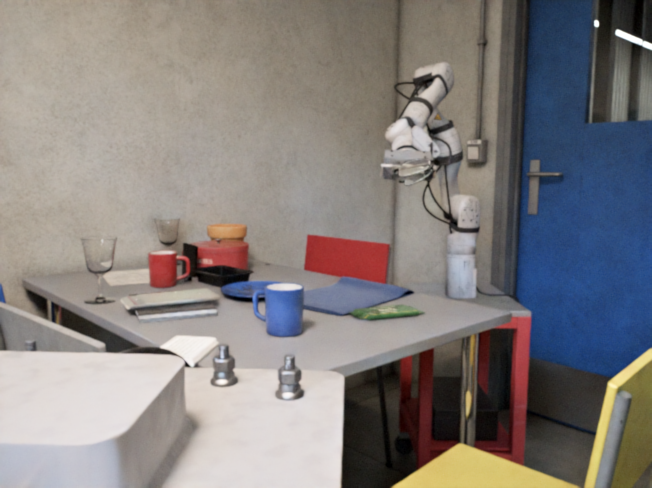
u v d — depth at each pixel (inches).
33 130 68.77
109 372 17.52
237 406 20.73
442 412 70.91
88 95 72.71
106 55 73.77
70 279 68.22
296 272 73.92
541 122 94.22
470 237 72.57
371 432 92.66
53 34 69.28
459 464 47.52
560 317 94.36
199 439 18.18
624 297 86.79
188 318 50.74
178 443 17.56
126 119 76.31
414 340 44.68
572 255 92.12
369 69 106.40
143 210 79.10
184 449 17.53
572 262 92.21
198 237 85.32
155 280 63.36
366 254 80.38
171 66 79.92
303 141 97.28
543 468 81.80
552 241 94.38
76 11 70.81
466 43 100.19
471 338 53.73
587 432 93.20
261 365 38.73
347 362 39.46
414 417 78.07
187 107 82.15
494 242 98.61
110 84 74.45
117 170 76.13
